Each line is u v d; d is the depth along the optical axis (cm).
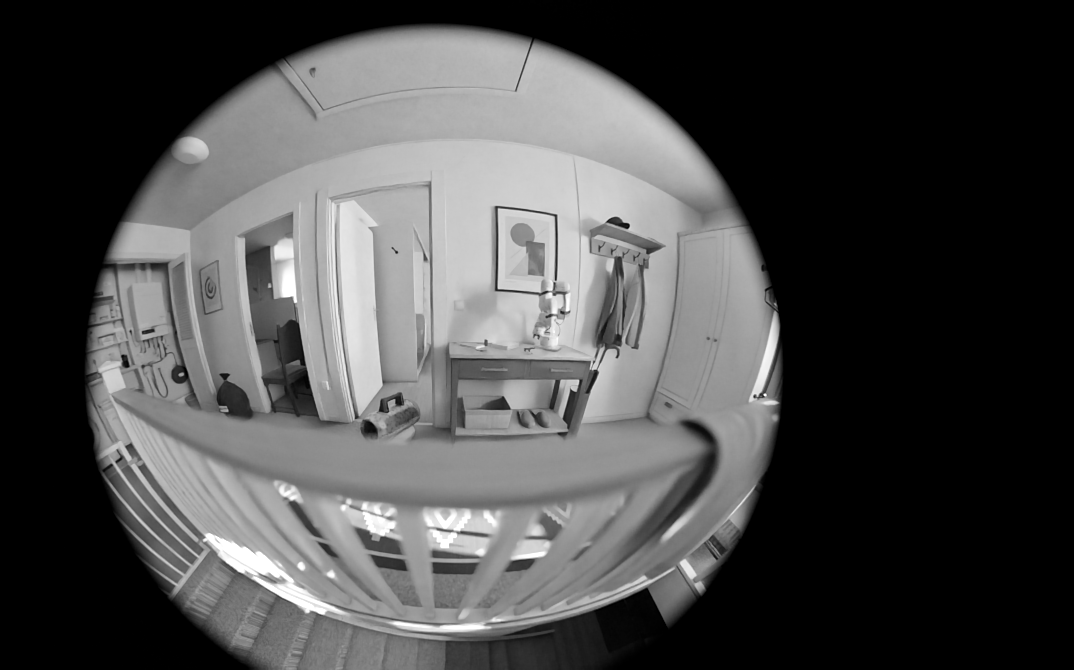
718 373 77.3
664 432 15.1
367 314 212.6
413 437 165.7
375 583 27.6
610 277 117.3
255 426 19.1
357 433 169.2
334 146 92.0
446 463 15.7
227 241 127.4
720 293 68.0
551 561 21.4
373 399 234.3
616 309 116.7
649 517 21.0
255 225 122.1
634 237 96.1
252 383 181.5
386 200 194.3
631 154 64.6
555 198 107.4
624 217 102.5
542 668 71.9
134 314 88.5
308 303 148.4
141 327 97.5
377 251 228.9
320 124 67.3
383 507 14.1
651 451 13.1
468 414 135.6
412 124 81.6
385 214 233.7
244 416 167.6
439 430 175.1
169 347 148.7
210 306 151.4
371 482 13.6
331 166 106.8
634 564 17.5
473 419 137.0
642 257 110.1
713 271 69.9
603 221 107.6
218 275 138.3
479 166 104.6
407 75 42.5
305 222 124.4
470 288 138.2
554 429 132.2
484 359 115.8
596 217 107.5
